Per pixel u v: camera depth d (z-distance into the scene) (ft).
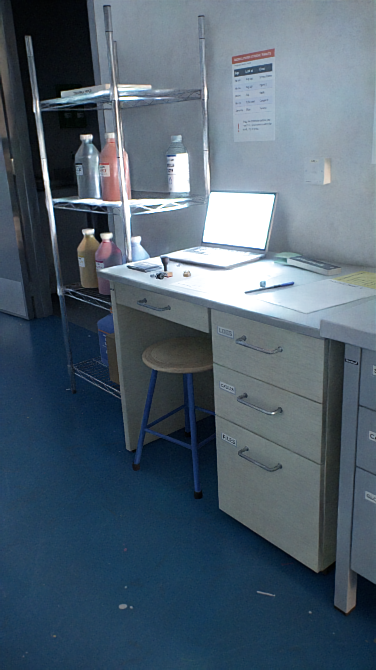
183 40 7.434
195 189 7.984
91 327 12.559
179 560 5.523
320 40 5.904
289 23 6.139
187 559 5.530
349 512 4.454
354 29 5.588
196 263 6.554
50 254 14.732
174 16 7.450
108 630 4.779
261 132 6.808
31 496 6.655
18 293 13.244
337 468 4.878
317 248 6.604
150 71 8.093
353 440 4.239
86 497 6.580
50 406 8.904
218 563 5.457
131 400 7.236
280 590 5.096
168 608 4.968
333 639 4.579
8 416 8.652
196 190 7.973
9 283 13.396
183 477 6.862
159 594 5.126
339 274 5.830
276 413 4.866
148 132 8.474
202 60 7.067
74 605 5.056
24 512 6.372
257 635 4.653
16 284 13.191
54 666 4.477
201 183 7.857
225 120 7.215
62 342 11.726
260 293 5.302
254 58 6.612
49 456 7.484
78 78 16.340
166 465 7.132
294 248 6.870
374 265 6.079
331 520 5.011
